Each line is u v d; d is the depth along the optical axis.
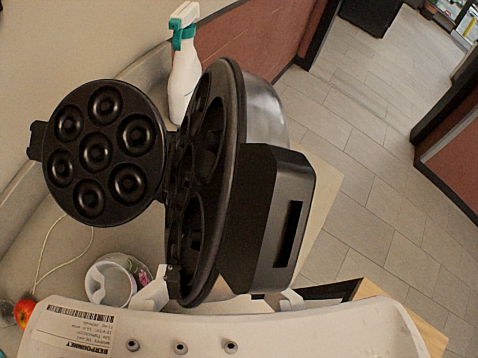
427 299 1.308
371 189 1.652
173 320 0.104
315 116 1.873
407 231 1.539
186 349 0.087
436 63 3.015
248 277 0.083
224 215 0.111
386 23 2.501
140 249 0.434
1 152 0.301
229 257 0.101
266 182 0.083
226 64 0.145
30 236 0.399
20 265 0.366
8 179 0.340
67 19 0.288
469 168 1.409
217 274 0.116
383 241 1.483
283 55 1.680
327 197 0.532
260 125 0.123
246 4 0.771
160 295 0.136
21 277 0.356
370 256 1.426
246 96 0.123
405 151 1.883
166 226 0.247
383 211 1.585
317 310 0.111
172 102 0.495
